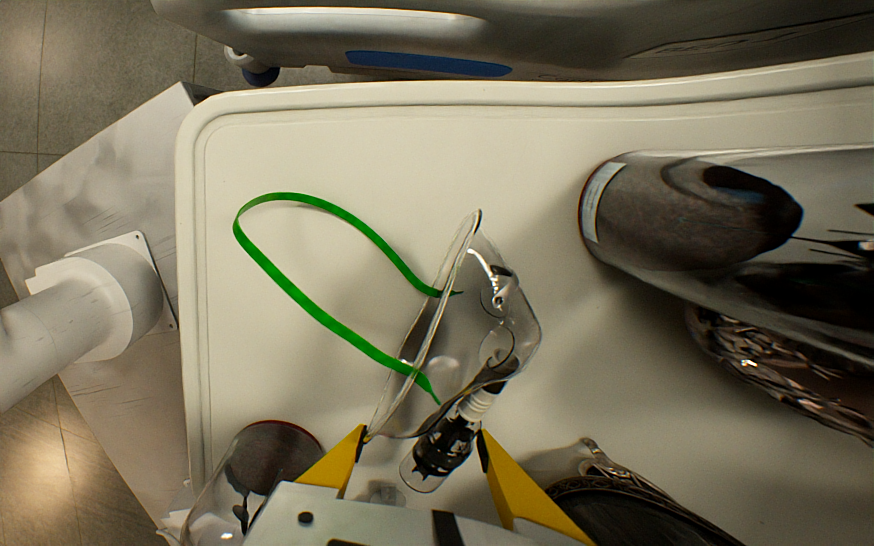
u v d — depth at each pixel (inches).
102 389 22.80
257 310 12.51
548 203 9.47
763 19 9.41
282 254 12.05
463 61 17.31
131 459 23.08
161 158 19.56
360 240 11.30
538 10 9.09
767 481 8.86
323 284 11.78
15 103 59.43
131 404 22.26
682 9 8.40
